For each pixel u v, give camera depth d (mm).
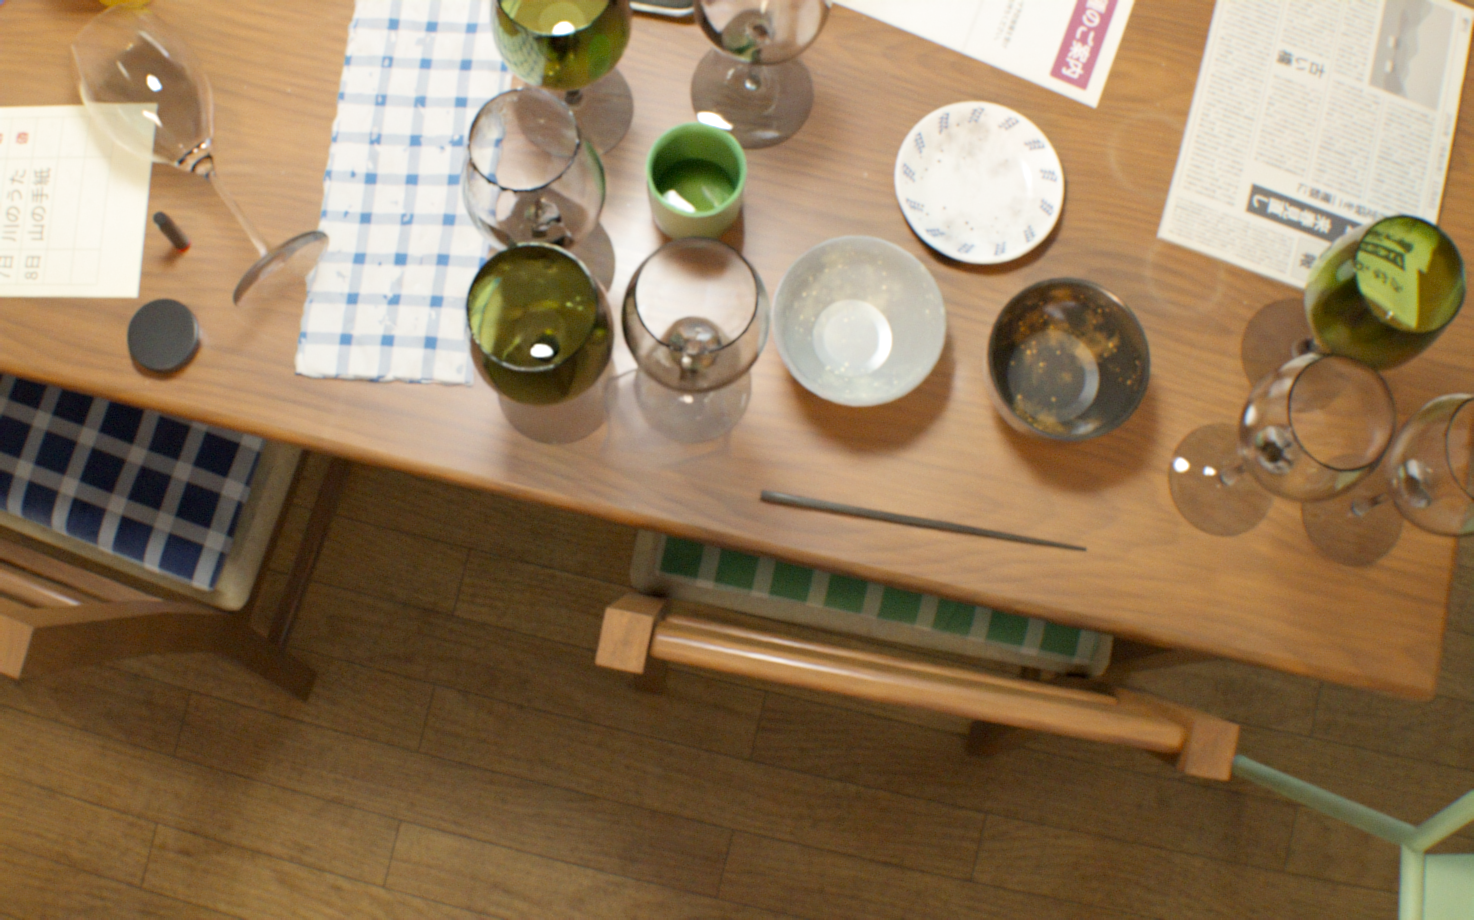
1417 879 1312
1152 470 1143
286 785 1812
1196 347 1160
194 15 1250
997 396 1094
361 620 1847
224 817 1807
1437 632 1107
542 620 1838
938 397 1161
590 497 1157
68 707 1840
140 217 1216
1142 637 1123
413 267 1194
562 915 1769
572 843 1785
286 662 1688
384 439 1173
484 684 1826
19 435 1422
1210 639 1115
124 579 1869
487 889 1778
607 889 1773
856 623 1398
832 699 1805
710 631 1083
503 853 1786
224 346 1192
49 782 1823
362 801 1804
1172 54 1208
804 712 1804
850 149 1202
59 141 1233
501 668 1829
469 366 1177
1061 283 1108
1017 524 1139
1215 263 1172
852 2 1226
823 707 1804
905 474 1150
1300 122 1185
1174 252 1175
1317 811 1750
